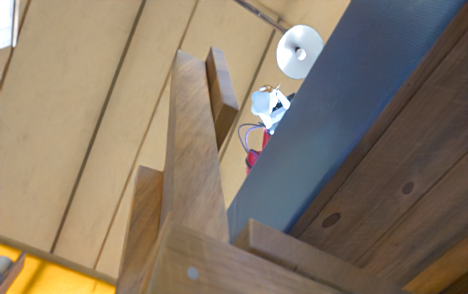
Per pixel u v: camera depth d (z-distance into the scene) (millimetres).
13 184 2639
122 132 2735
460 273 708
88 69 2587
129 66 2653
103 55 2592
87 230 2841
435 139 527
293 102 511
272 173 478
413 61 258
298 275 236
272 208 427
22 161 2617
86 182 2762
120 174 2791
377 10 352
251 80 2881
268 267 225
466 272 705
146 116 2742
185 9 2646
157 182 674
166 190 285
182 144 329
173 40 2673
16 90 2504
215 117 415
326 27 2776
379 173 567
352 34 391
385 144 535
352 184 582
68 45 2518
